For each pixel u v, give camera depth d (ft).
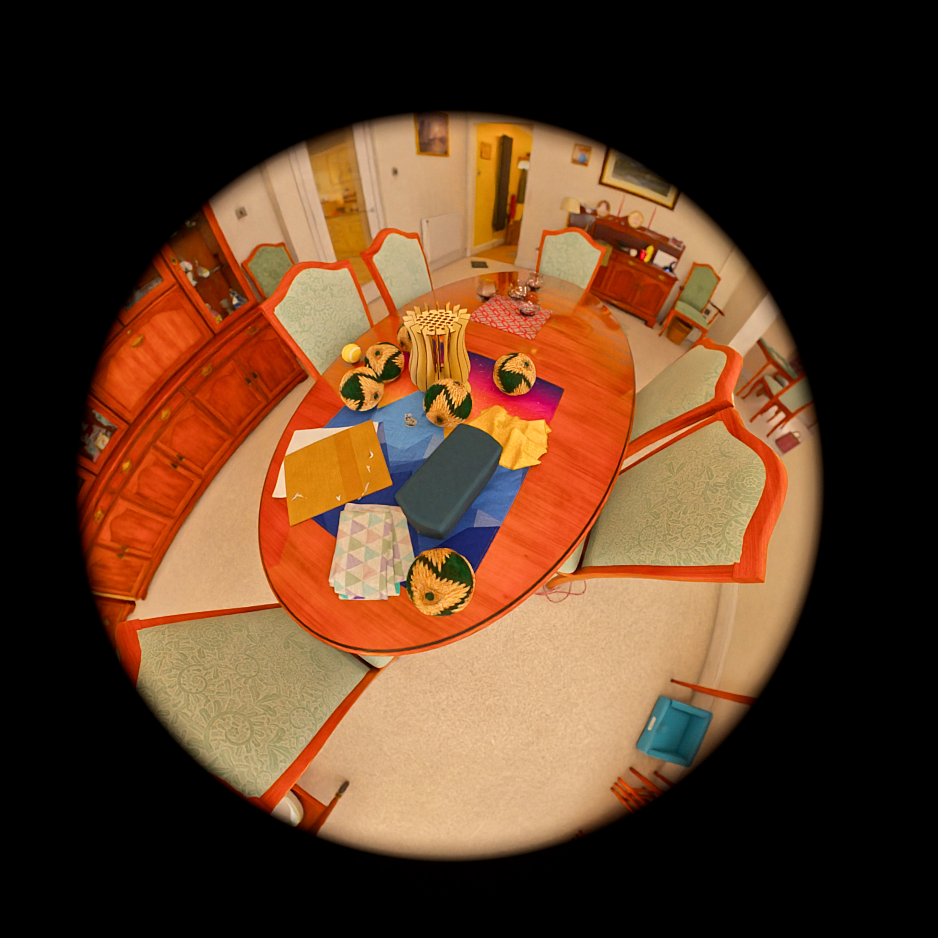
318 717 1.094
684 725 2.113
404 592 1.506
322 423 2.118
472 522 1.699
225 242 2.407
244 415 4.798
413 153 4.257
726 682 2.085
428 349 1.762
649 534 1.576
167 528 3.715
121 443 2.378
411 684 3.107
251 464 4.850
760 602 2.257
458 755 2.567
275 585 1.499
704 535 1.108
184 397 3.230
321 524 1.701
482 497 1.776
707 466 1.266
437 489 1.376
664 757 1.828
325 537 1.662
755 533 0.804
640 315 7.480
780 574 2.052
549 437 2.001
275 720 0.879
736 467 1.031
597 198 5.267
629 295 7.171
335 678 1.518
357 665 1.951
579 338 2.707
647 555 1.518
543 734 2.659
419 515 1.313
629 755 2.249
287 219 3.592
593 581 3.710
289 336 2.392
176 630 0.901
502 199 8.826
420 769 2.448
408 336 2.192
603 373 2.403
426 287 3.718
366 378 1.846
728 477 1.070
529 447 1.873
